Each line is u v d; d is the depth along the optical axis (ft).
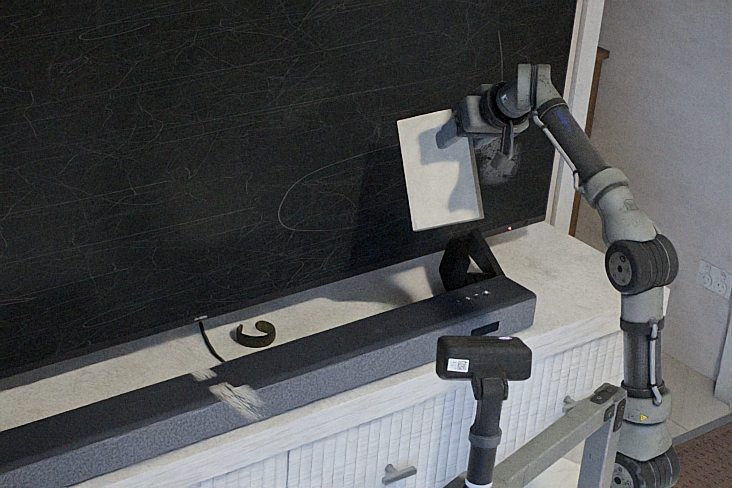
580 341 9.182
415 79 8.492
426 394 8.492
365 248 8.813
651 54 14.379
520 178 9.396
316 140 8.229
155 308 8.028
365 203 8.659
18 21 6.830
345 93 8.215
